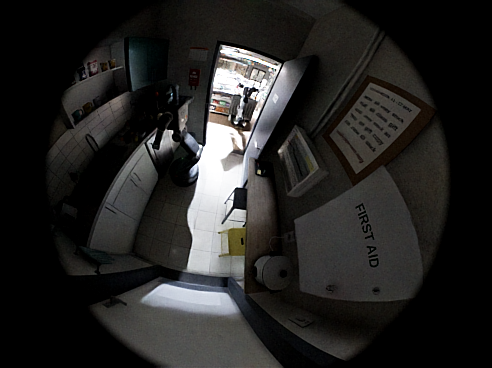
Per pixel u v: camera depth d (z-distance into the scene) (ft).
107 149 2.176
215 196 6.028
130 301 0.737
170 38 1.842
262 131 4.487
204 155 7.411
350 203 0.855
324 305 0.850
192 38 2.174
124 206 2.560
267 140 3.542
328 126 1.751
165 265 3.283
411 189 0.376
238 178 7.234
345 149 1.344
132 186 2.984
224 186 6.570
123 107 2.438
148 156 3.749
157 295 1.522
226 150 8.376
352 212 0.808
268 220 2.831
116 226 2.070
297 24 1.574
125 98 2.309
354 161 1.176
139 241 3.307
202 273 3.687
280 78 3.435
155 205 4.540
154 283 2.109
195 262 3.869
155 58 2.032
